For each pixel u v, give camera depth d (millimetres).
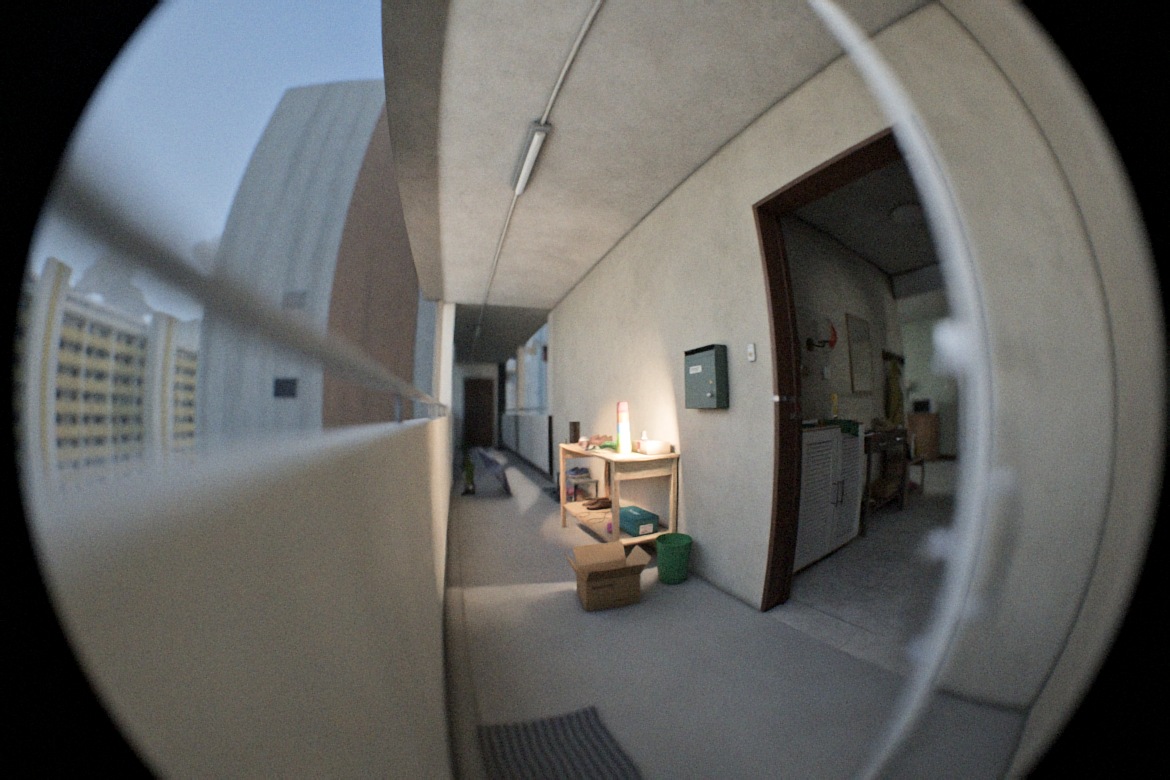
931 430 4135
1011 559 431
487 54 1049
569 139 1713
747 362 1672
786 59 960
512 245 3088
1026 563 370
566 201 2394
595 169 2011
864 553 1806
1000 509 516
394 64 976
